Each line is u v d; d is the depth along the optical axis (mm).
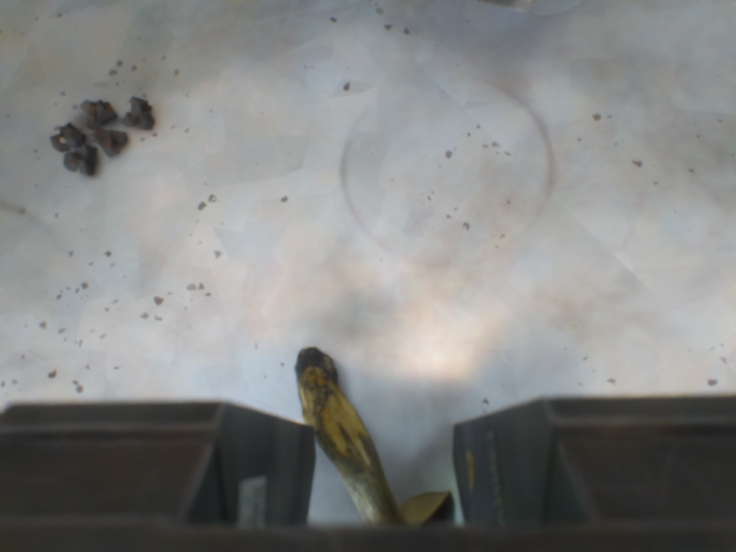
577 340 170
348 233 185
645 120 185
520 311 173
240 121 199
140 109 196
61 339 185
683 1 194
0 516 55
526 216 181
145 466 61
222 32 209
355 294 179
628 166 182
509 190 183
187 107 202
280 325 179
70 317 186
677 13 194
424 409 169
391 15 204
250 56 205
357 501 144
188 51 208
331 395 157
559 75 192
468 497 127
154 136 200
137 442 64
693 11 193
